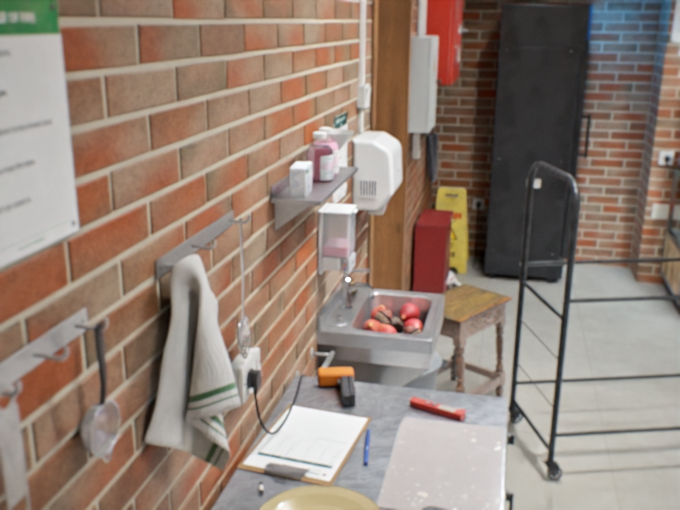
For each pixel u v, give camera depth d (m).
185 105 1.401
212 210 1.564
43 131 0.970
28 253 0.958
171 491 1.464
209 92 1.504
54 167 0.999
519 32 5.178
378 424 1.966
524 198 5.488
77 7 1.034
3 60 0.884
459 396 2.115
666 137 5.346
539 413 3.781
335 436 1.901
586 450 3.458
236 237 1.716
